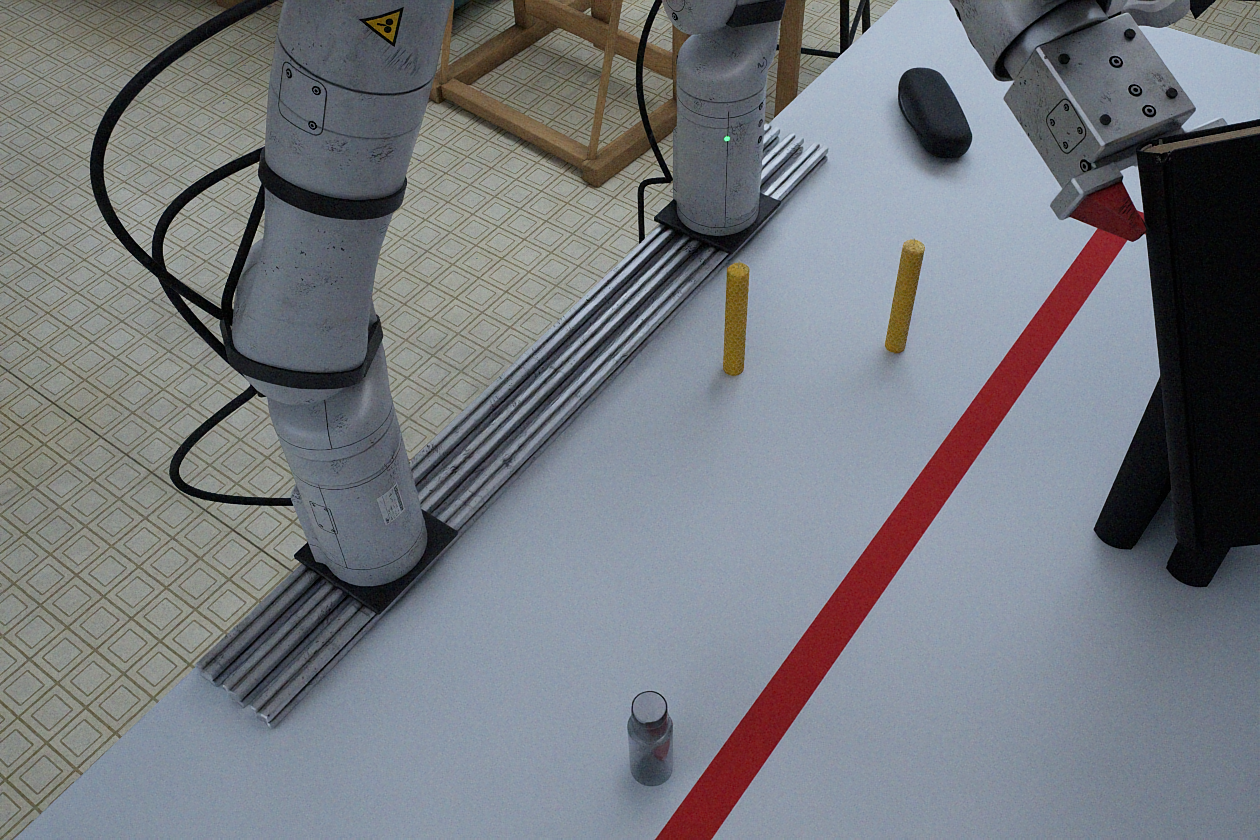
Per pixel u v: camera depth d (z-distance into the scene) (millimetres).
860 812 943
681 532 1120
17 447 2409
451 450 1181
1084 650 1028
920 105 1471
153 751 994
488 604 1076
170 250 2782
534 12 3180
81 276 2733
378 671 1036
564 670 1031
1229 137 646
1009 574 1080
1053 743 975
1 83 3243
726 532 1119
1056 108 679
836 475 1158
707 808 949
